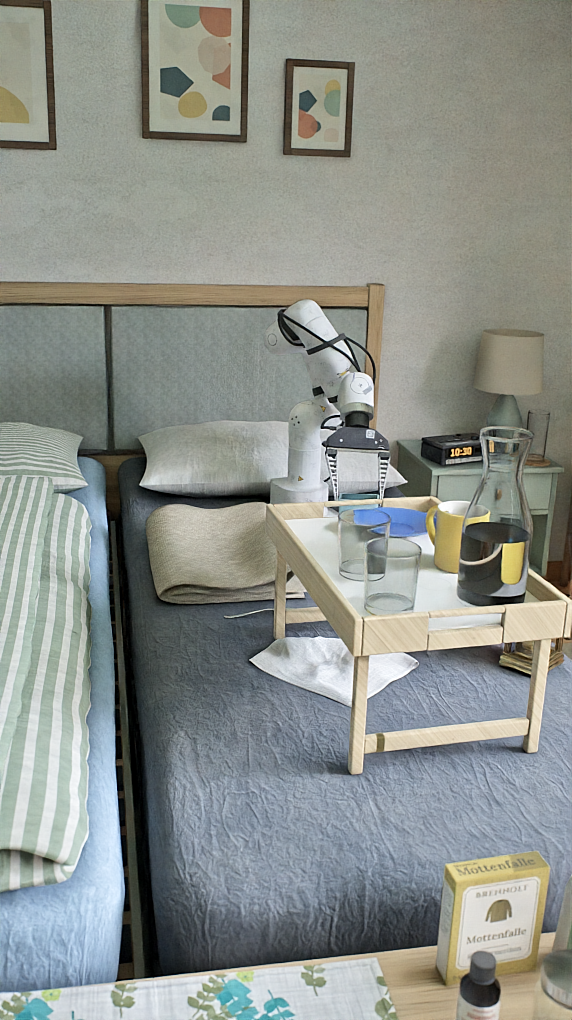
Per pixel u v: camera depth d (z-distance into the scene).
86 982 1.161
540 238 3.123
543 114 3.005
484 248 3.100
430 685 1.649
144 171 2.847
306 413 2.351
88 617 1.762
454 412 3.252
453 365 3.201
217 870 1.180
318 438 2.383
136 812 2.003
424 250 3.067
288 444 2.634
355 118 2.909
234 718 1.526
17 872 1.117
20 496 2.126
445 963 1.093
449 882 1.071
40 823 1.137
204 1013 1.048
